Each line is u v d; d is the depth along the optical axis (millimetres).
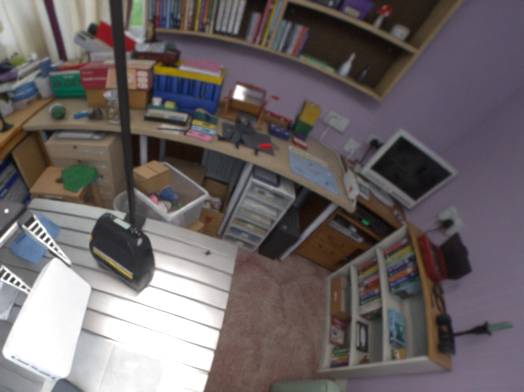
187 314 522
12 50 722
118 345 509
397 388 694
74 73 799
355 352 953
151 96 850
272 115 824
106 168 1073
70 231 590
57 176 1056
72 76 815
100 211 604
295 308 1350
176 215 889
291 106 766
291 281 1398
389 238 752
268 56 569
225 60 673
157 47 586
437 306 488
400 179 595
